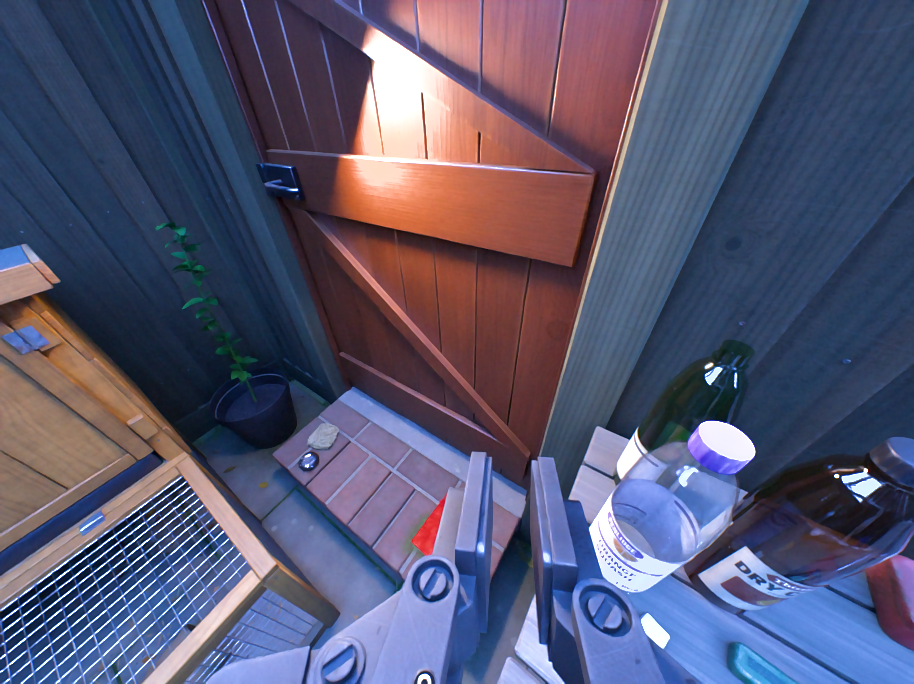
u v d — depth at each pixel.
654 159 0.324
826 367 0.354
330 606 0.863
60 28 0.804
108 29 0.849
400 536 0.944
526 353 0.687
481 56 0.435
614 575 0.340
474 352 0.790
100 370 0.639
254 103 0.761
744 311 0.370
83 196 0.926
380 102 0.561
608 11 0.341
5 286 0.472
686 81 0.282
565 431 0.632
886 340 0.313
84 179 0.914
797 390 0.382
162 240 1.104
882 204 0.268
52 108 0.828
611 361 0.483
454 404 0.985
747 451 0.214
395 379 1.132
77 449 0.639
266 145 0.824
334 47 0.555
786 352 0.372
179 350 1.257
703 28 0.261
